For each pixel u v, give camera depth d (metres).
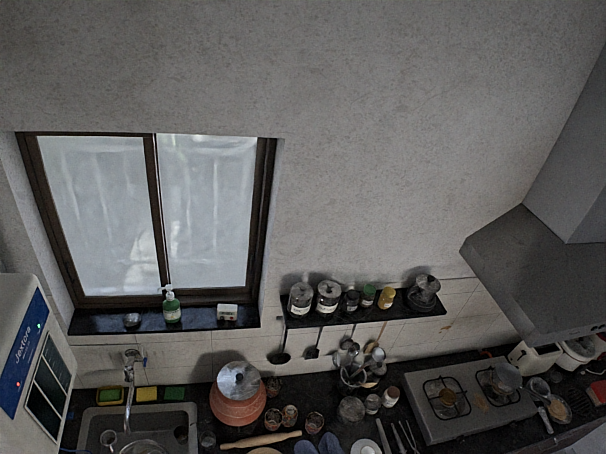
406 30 0.834
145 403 1.519
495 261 1.240
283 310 1.290
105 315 1.337
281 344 1.564
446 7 0.812
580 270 1.114
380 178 1.106
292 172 1.030
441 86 0.947
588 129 1.024
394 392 1.649
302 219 1.148
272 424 1.540
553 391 1.855
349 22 0.800
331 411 1.632
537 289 1.096
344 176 1.075
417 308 1.374
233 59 0.804
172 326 1.353
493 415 1.605
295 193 1.079
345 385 1.641
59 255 1.162
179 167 1.104
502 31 0.873
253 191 1.205
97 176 1.032
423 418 1.561
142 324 1.336
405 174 1.115
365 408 1.636
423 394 1.660
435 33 0.850
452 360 1.959
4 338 0.664
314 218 1.155
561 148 1.128
